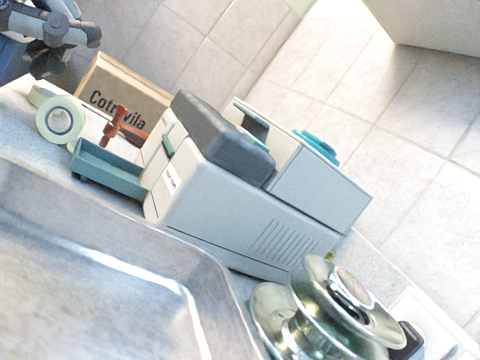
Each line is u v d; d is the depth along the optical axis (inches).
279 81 42.62
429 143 21.36
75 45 13.28
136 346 6.91
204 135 11.17
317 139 21.03
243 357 7.32
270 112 40.87
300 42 42.98
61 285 6.98
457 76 21.36
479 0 15.16
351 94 30.25
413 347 11.27
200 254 10.23
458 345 10.82
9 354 4.62
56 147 13.01
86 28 11.85
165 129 14.92
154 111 29.11
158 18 39.42
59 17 11.16
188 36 41.88
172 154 12.73
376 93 27.64
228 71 46.12
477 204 16.91
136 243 9.29
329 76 34.32
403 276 18.02
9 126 11.56
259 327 9.14
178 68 43.45
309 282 10.85
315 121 32.89
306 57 39.93
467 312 14.82
